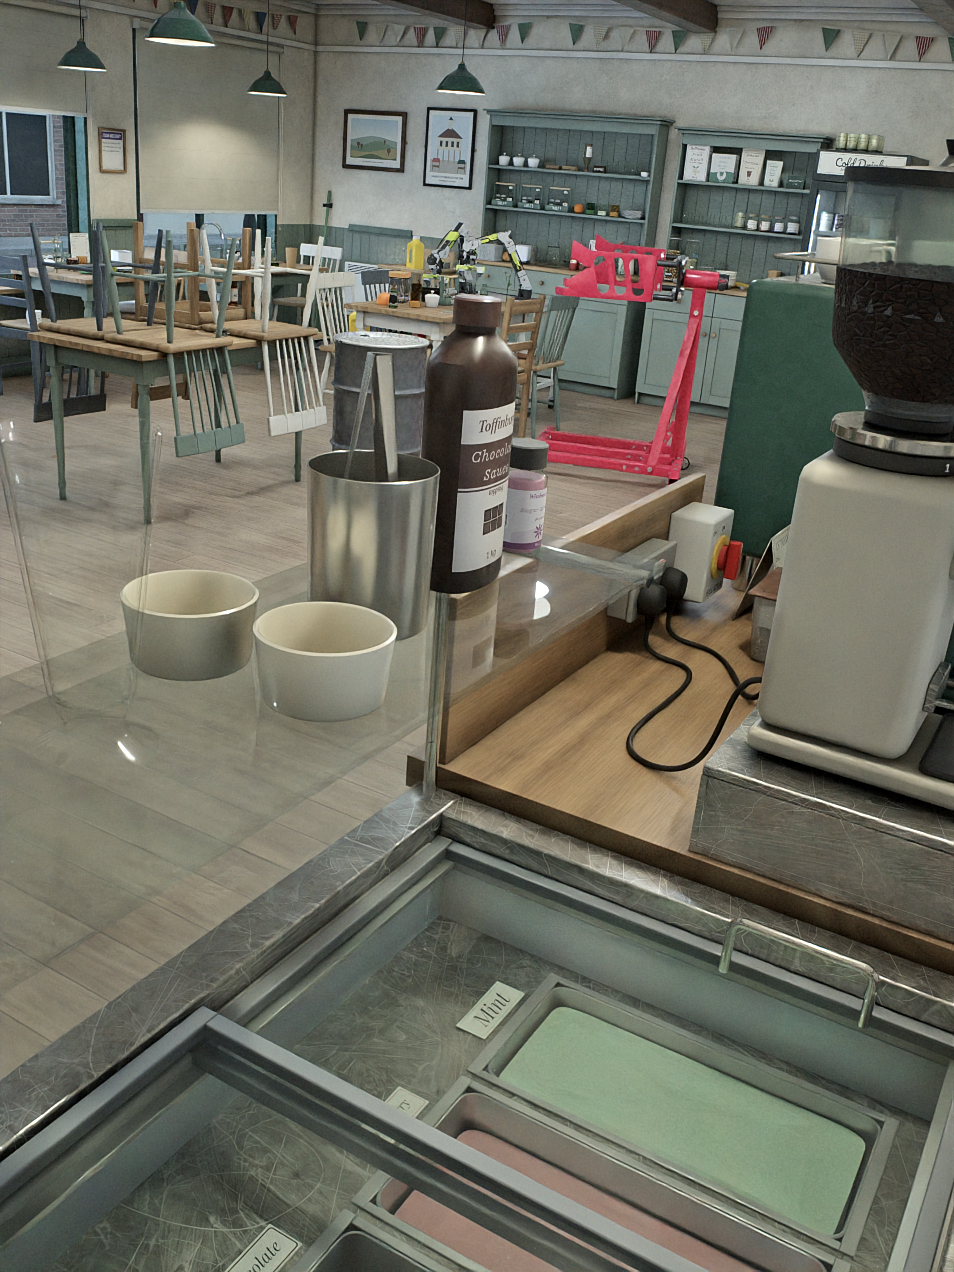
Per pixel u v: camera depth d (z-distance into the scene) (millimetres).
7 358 7800
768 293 1717
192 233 5221
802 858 1095
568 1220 766
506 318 6455
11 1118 800
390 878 1155
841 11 7475
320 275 7078
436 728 1236
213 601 805
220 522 5121
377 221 9808
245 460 6182
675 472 6111
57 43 7487
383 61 9340
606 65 8427
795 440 1760
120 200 8290
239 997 975
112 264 5087
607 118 8313
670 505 1713
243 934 1012
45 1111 808
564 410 8182
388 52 9293
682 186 8316
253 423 7041
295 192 9877
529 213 9060
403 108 9372
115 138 8107
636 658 1615
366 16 9299
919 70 7397
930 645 1034
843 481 1024
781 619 1092
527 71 8747
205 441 4931
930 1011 1004
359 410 799
